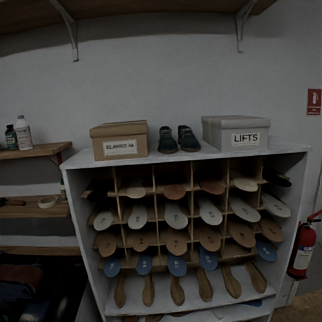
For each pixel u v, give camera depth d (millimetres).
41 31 880
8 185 1087
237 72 987
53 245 1209
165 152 772
